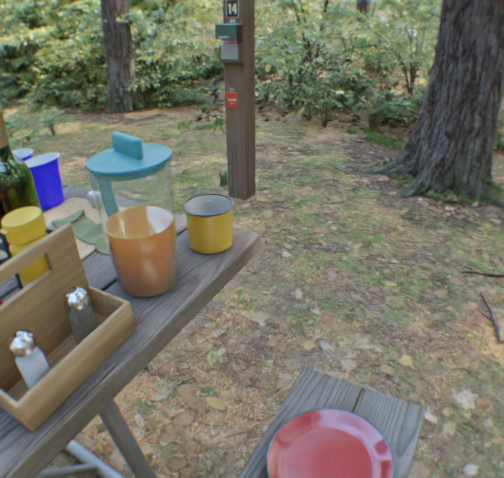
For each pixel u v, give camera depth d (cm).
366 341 151.1
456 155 261.5
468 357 140.9
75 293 44.8
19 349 37.6
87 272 64.3
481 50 216.3
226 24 198.4
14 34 618.9
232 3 197.9
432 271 191.3
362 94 479.4
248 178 256.8
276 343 151.3
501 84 227.7
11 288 60.2
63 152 367.8
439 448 108.7
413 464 104.8
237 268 69.7
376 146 369.0
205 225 65.8
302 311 167.3
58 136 424.1
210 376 137.1
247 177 255.2
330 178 295.5
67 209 84.4
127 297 58.8
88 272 64.3
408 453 66.3
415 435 69.5
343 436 69.6
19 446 36.1
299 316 164.7
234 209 250.3
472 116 243.1
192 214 65.1
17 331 38.7
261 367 140.9
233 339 153.0
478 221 238.4
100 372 46.0
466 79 231.1
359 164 323.4
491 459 102.7
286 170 309.3
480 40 213.4
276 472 62.6
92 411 43.4
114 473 99.8
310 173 304.2
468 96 236.4
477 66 223.3
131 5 649.4
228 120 238.0
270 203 257.6
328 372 138.3
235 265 68.7
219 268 65.4
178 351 147.6
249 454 110.9
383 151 356.1
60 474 86.4
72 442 107.4
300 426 70.9
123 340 50.5
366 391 79.7
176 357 144.7
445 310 165.4
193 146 366.1
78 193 93.0
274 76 735.8
